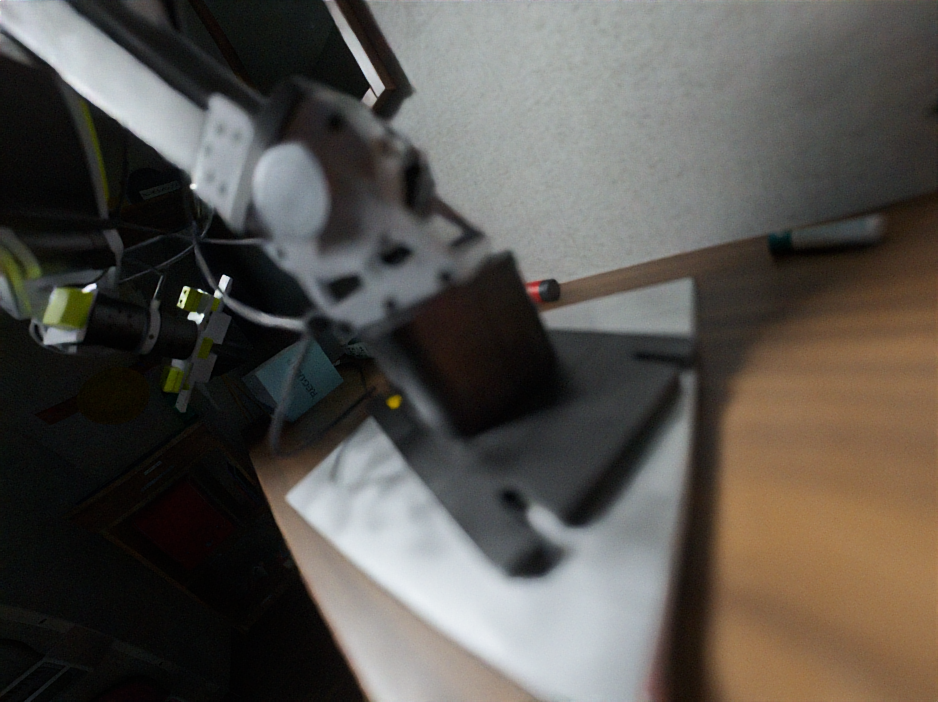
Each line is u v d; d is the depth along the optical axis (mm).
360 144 117
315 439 224
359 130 114
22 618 647
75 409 1024
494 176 350
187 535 1062
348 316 148
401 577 105
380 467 181
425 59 306
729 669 53
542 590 79
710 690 52
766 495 76
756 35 164
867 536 59
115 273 289
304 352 150
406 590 99
